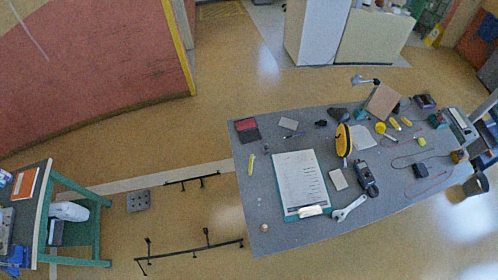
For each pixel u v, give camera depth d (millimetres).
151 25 1313
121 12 1120
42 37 949
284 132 987
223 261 1343
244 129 984
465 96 2297
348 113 1012
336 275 1261
